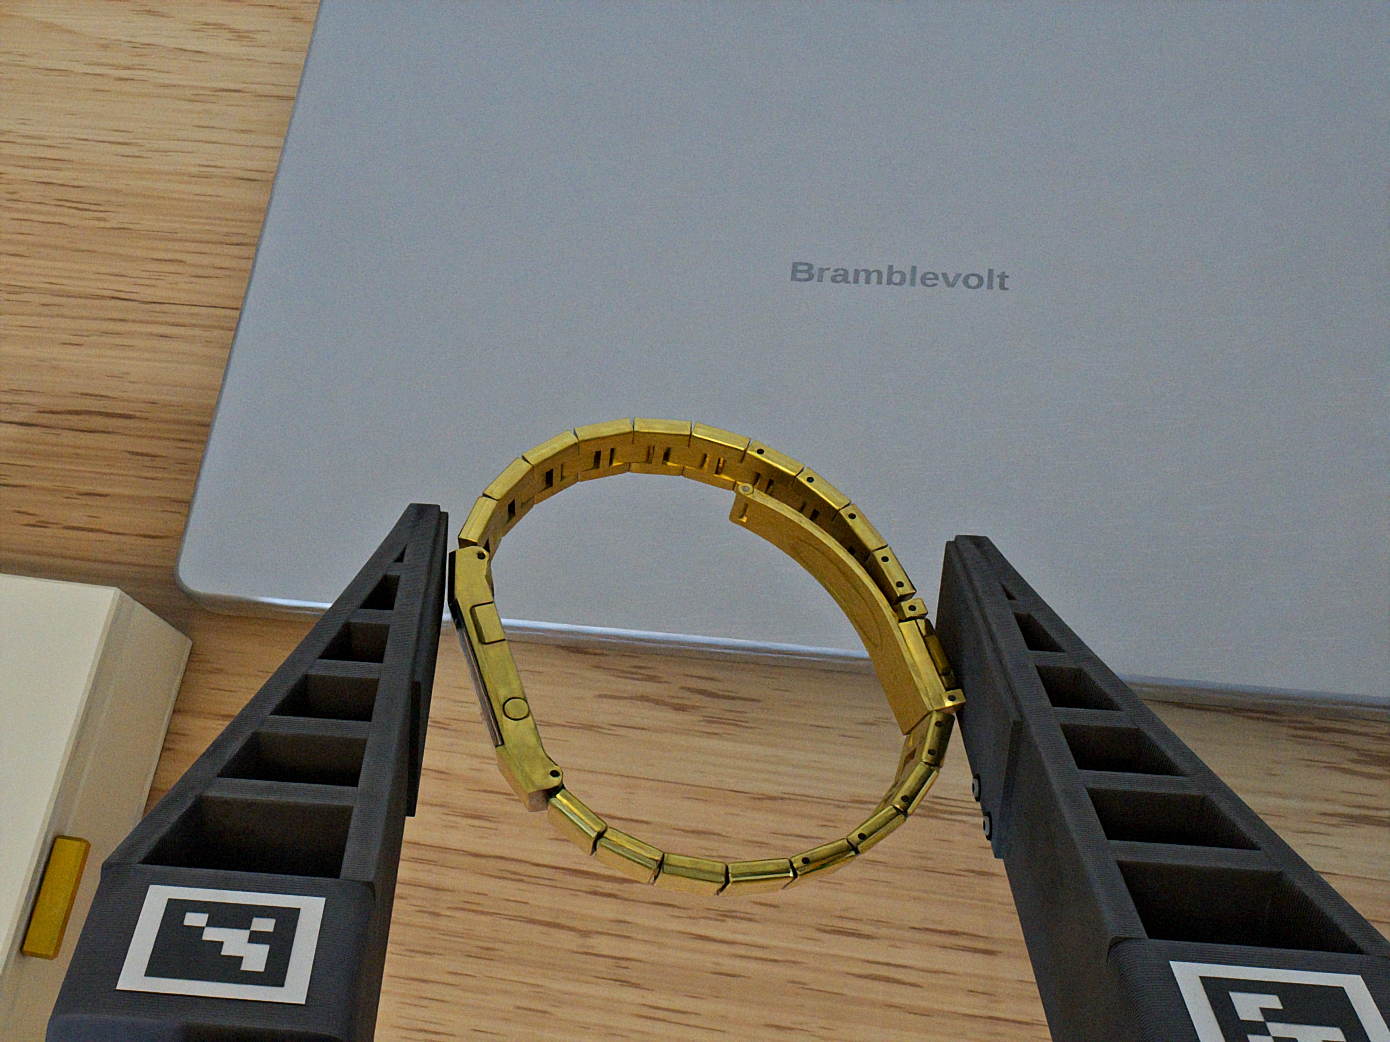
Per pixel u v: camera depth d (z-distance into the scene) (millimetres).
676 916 486
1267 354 511
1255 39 559
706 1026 472
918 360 530
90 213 633
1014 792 246
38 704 495
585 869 496
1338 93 545
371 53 621
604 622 510
